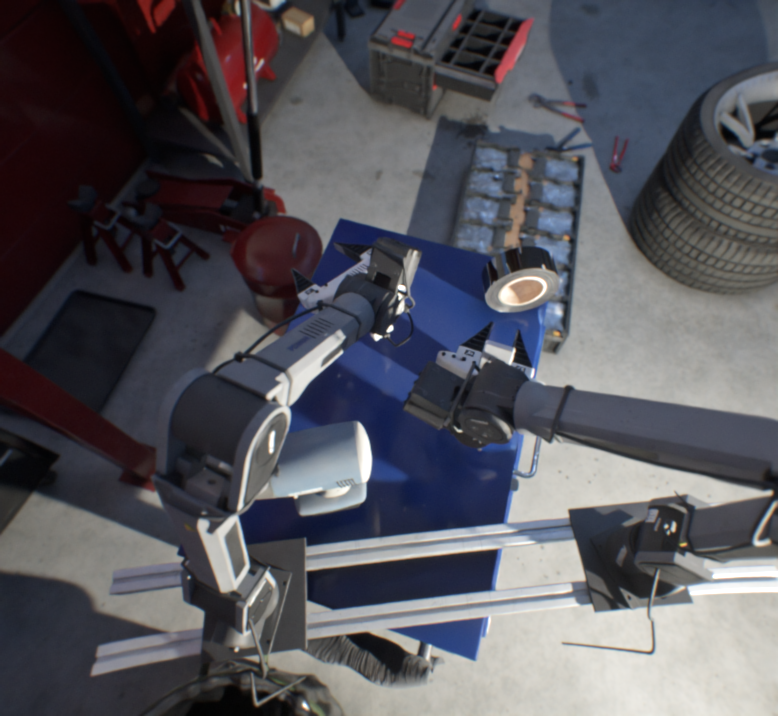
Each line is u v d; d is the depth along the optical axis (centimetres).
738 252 192.0
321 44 291.6
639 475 179.3
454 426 55.7
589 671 152.0
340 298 59.3
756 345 204.6
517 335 76.7
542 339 110.5
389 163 249.1
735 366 200.0
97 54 199.1
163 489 41.6
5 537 167.2
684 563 56.1
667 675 152.4
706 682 152.3
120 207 232.5
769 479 40.7
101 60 200.8
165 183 228.9
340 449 57.9
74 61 201.7
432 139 257.4
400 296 70.9
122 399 189.2
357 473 58.4
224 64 211.3
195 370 41.4
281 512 78.9
